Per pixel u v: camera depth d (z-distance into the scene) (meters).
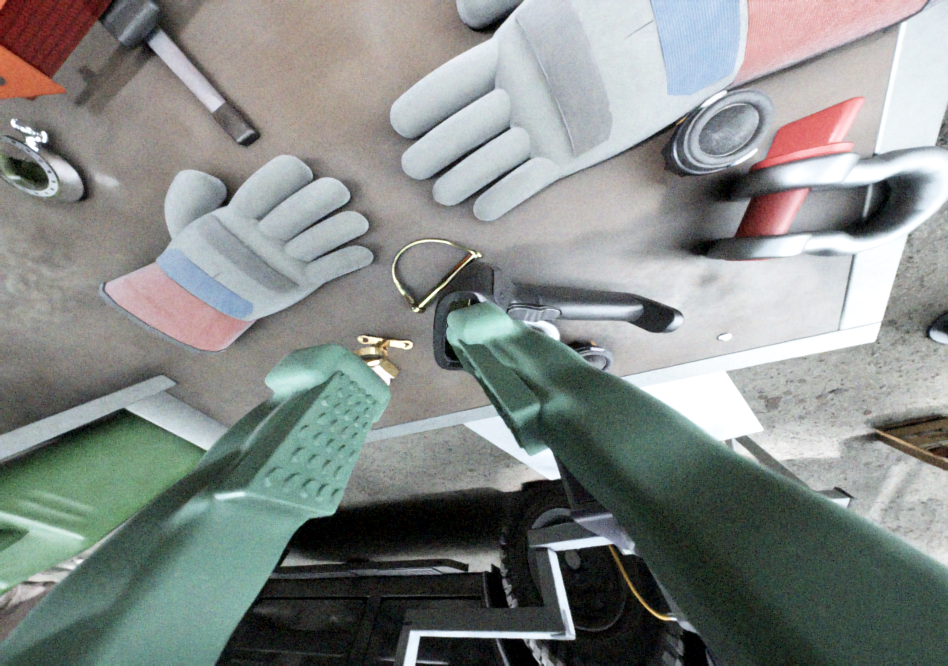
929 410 0.990
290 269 0.169
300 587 1.505
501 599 1.171
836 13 0.094
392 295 0.203
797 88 0.124
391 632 1.155
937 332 0.792
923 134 0.130
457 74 0.112
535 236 0.171
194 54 0.131
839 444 1.138
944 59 0.115
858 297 0.180
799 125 0.119
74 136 0.155
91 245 0.195
